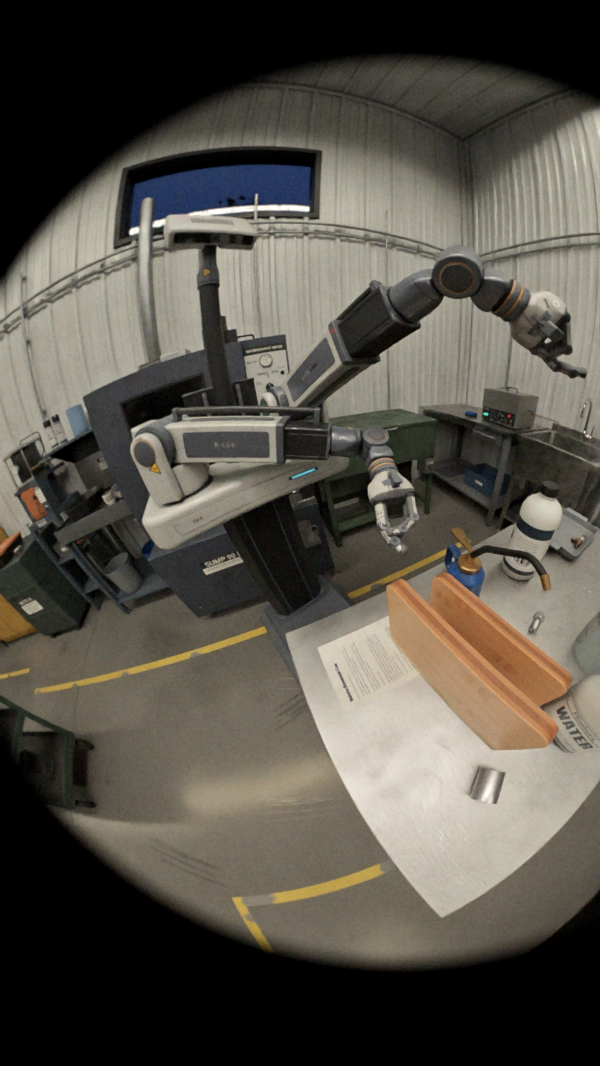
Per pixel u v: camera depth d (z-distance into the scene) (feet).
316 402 1.674
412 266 4.835
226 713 2.458
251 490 1.577
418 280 0.695
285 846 0.934
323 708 0.882
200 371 2.278
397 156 2.085
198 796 1.144
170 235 0.434
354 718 0.854
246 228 0.779
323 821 1.378
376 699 0.941
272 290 3.675
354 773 0.632
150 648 2.973
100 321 1.609
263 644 3.686
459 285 0.661
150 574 4.114
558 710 0.670
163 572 2.852
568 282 3.392
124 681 2.145
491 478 7.660
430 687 0.992
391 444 5.305
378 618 1.345
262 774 1.795
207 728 2.139
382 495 1.405
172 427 1.051
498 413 5.384
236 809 1.207
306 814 1.425
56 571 2.134
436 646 0.736
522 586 1.505
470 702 0.685
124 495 2.265
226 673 3.057
